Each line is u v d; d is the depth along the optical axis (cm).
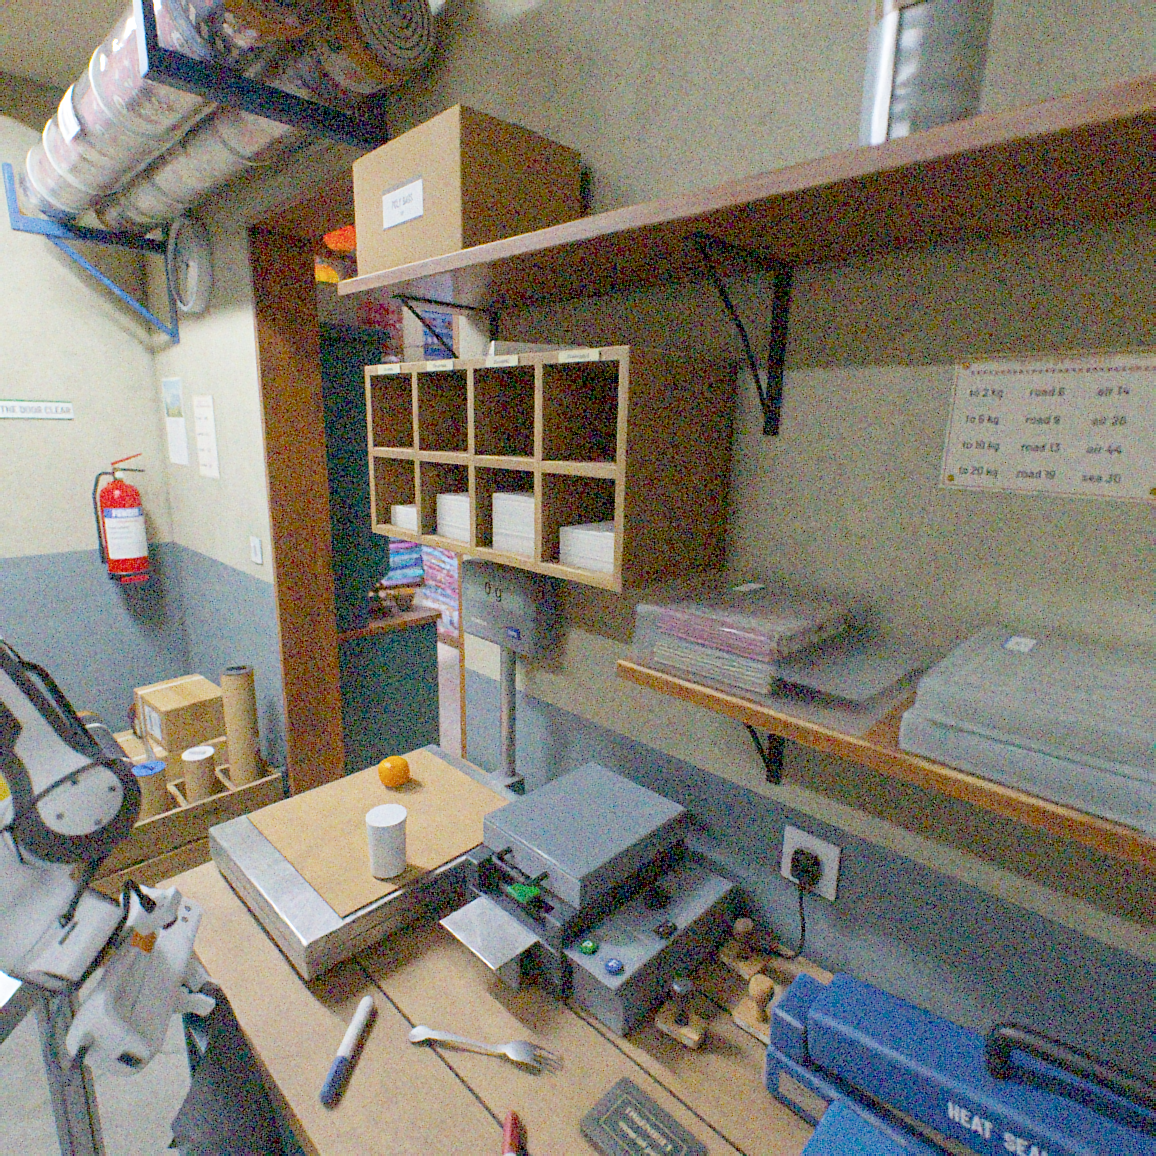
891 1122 70.7
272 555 223.4
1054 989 79.6
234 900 110.0
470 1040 84.9
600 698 125.4
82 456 269.6
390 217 107.1
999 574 77.3
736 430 97.9
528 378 107.5
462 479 119.8
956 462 78.7
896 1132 69.7
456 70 128.2
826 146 83.7
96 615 282.0
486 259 89.8
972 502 78.2
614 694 122.8
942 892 87.0
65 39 213.2
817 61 83.0
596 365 88.9
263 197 191.2
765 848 104.9
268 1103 78.9
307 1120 76.0
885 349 82.3
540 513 94.0
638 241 77.7
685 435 89.9
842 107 81.8
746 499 98.4
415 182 100.9
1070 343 69.8
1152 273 64.7
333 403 236.4
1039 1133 59.7
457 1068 82.5
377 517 125.7
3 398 249.5
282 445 218.4
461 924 95.1
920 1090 66.6
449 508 112.7
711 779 110.2
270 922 98.7
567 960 91.2
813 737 67.8
